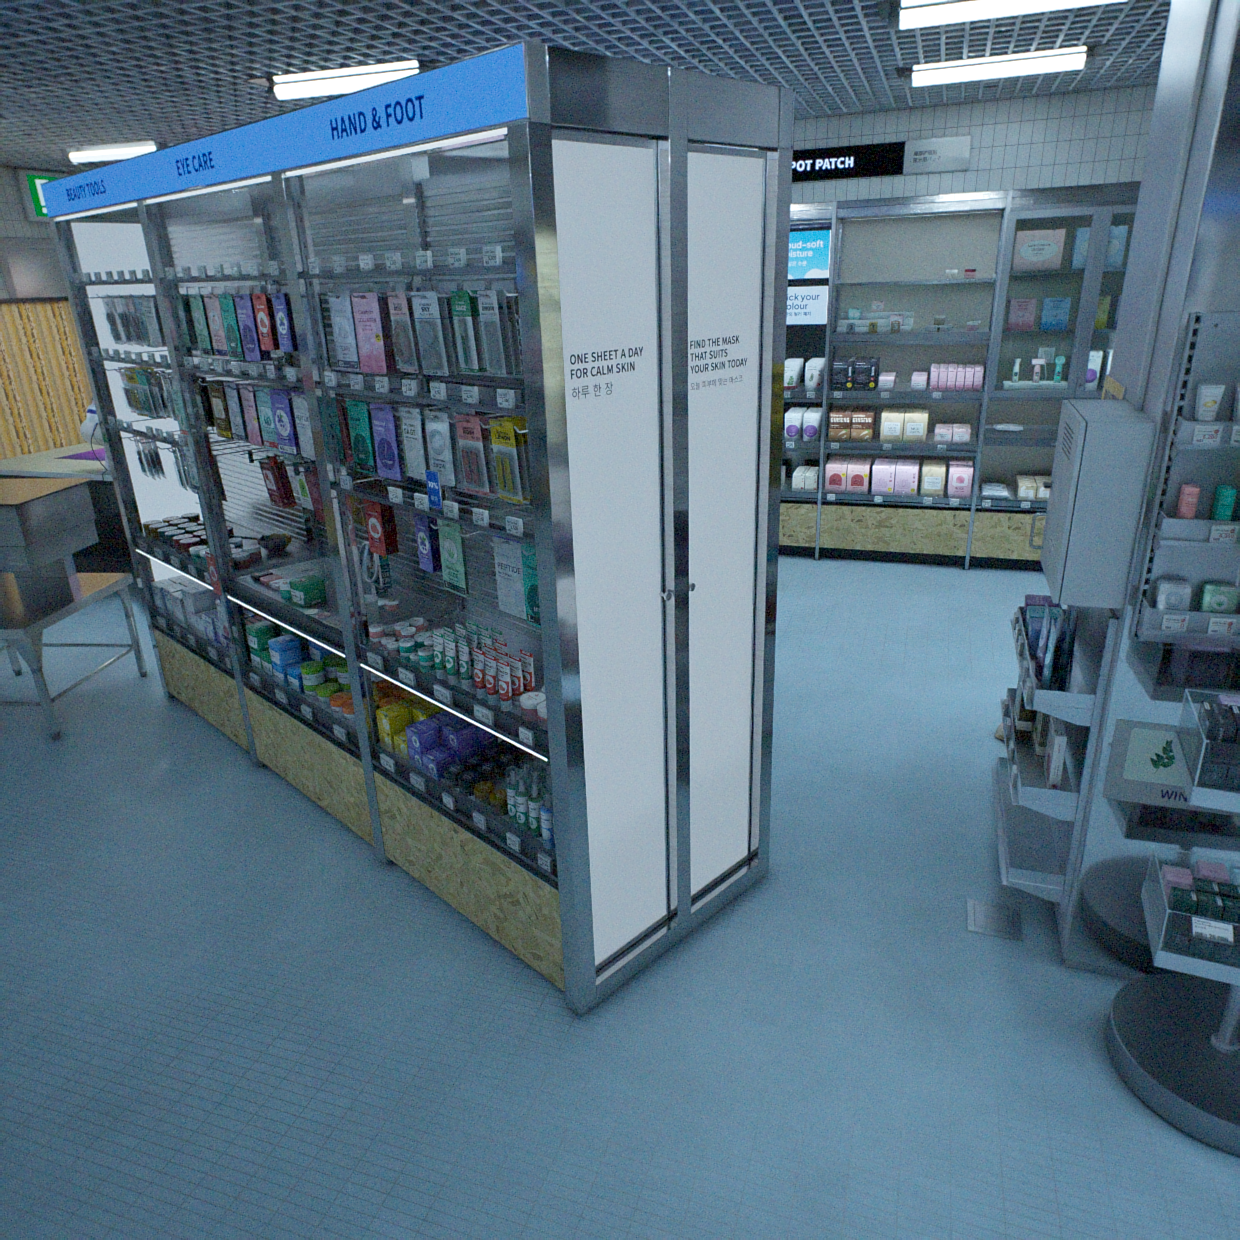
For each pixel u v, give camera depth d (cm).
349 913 272.5
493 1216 184.0
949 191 487.4
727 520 231.5
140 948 261.8
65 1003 243.1
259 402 281.7
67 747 378.0
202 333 295.5
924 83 388.0
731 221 206.6
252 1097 212.8
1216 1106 193.2
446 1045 224.6
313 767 314.1
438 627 268.6
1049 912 262.8
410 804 267.4
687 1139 198.4
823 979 240.9
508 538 209.1
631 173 182.3
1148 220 220.9
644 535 210.3
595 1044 223.2
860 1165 191.6
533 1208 185.2
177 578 402.0
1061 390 501.6
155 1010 239.3
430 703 276.6
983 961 245.4
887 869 283.4
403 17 283.9
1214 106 173.4
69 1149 202.3
